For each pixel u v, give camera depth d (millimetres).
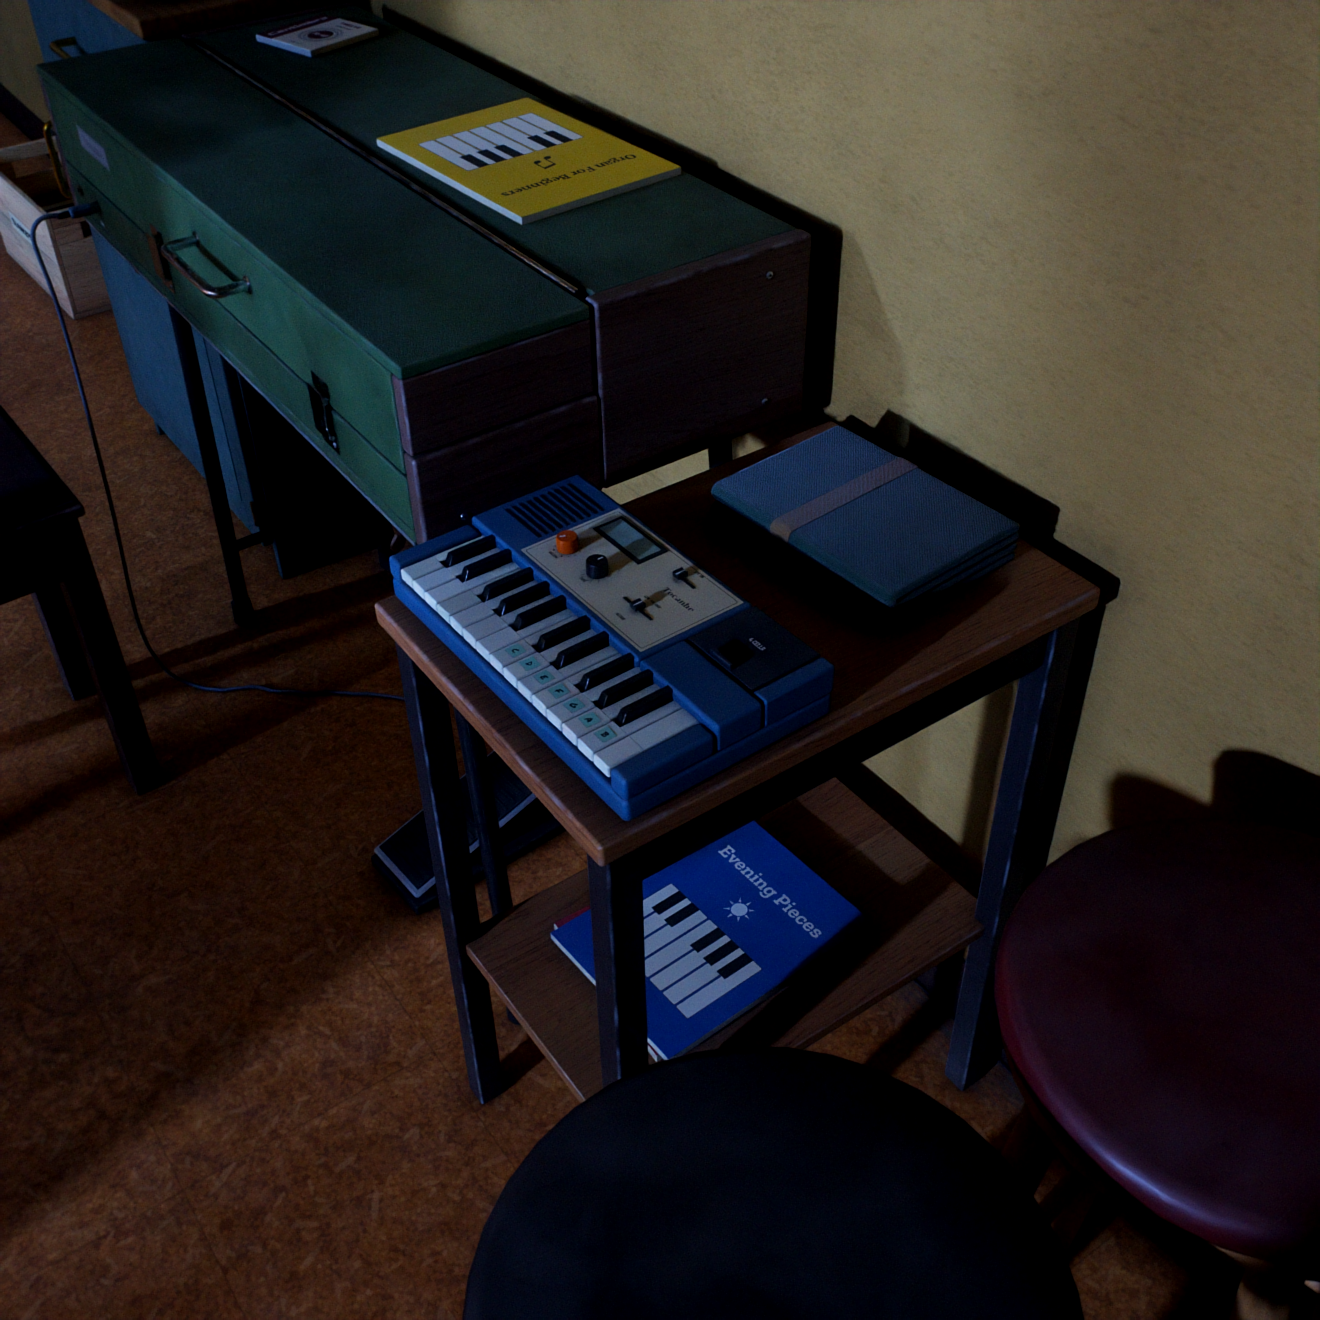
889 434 1402
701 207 1365
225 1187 1560
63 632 2116
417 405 1162
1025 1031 918
